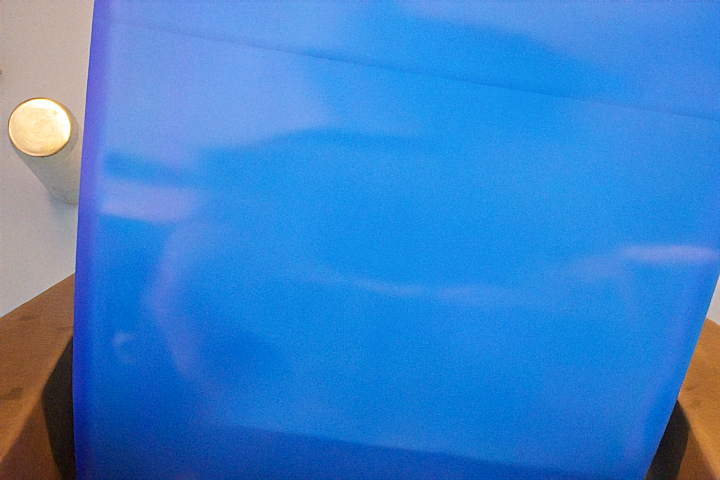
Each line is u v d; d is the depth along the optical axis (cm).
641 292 9.5
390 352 9.9
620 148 9.1
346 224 9.4
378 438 10.5
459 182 9.2
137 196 9.4
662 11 8.9
